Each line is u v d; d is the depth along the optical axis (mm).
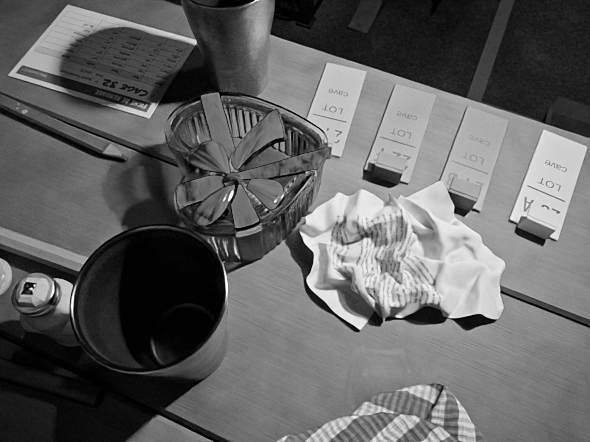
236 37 364
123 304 287
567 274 367
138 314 306
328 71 455
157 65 457
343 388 326
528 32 1774
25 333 340
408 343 341
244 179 329
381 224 356
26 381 311
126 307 290
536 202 392
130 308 295
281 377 329
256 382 327
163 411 319
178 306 336
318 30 1760
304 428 314
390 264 362
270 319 347
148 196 393
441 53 1717
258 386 326
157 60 460
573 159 413
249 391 324
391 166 389
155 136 420
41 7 492
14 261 365
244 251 347
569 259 373
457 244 366
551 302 357
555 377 332
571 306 355
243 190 325
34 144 414
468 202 380
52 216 383
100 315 263
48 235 375
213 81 427
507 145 422
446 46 1734
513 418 320
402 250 352
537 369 334
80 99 438
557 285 363
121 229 379
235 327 344
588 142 425
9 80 447
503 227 385
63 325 298
